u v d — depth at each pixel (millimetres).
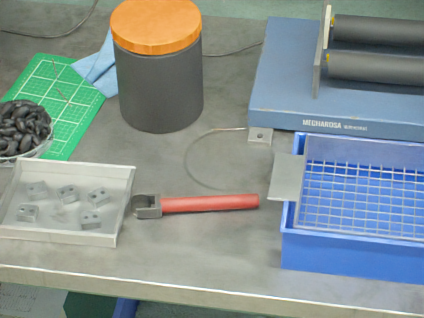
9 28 1931
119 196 1580
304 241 1413
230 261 1478
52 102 1756
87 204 1568
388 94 1679
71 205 1567
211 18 1941
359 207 1550
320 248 1418
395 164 1554
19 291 2313
